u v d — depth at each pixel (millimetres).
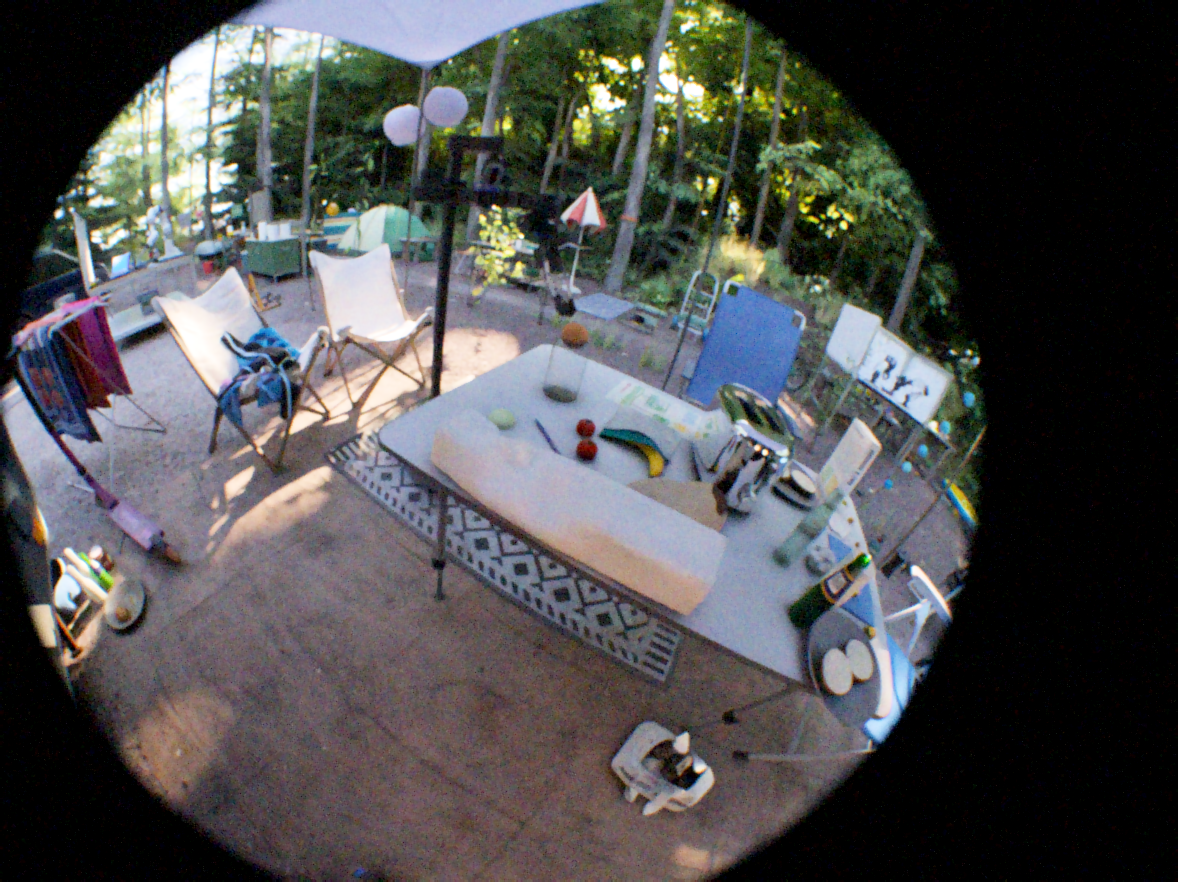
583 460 733
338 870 343
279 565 1087
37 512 491
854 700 262
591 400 957
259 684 730
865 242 4286
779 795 468
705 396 1688
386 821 502
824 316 4182
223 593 932
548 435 776
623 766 635
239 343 1436
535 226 812
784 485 748
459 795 599
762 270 4949
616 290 6356
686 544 432
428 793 592
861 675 282
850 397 3786
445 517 842
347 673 843
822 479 769
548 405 899
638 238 7580
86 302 865
